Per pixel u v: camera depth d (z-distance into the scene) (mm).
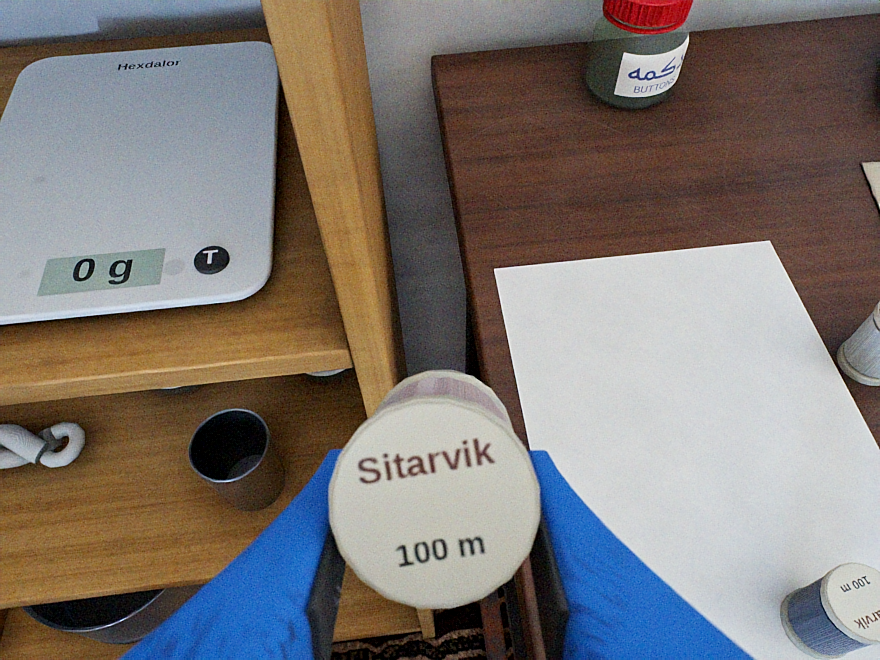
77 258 344
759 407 339
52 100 420
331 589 88
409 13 511
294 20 186
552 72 501
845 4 547
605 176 437
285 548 87
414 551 87
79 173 381
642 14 419
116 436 705
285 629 74
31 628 940
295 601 78
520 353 361
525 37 538
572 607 78
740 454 325
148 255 344
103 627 820
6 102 449
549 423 337
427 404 86
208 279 335
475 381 124
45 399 336
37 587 621
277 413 715
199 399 728
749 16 545
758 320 369
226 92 420
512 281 389
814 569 294
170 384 338
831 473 319
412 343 891
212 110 410
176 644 71
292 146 417
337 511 87
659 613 76
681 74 495
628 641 72
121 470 683
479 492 86
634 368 354
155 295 330
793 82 486
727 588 291
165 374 329
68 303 328
